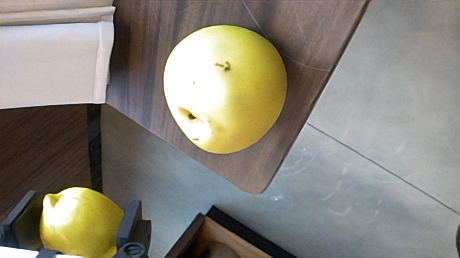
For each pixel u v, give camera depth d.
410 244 1.283
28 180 1.518
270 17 0.251
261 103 0.222
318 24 0.237
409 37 0.898
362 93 1.059
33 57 0.289
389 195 1.212
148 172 1.898
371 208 1.284
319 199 1.390
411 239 1.268
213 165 0.373
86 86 0.340
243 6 0.257
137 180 2.007
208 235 1.714
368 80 1.027
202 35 0.232
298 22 0.243
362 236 1.386
